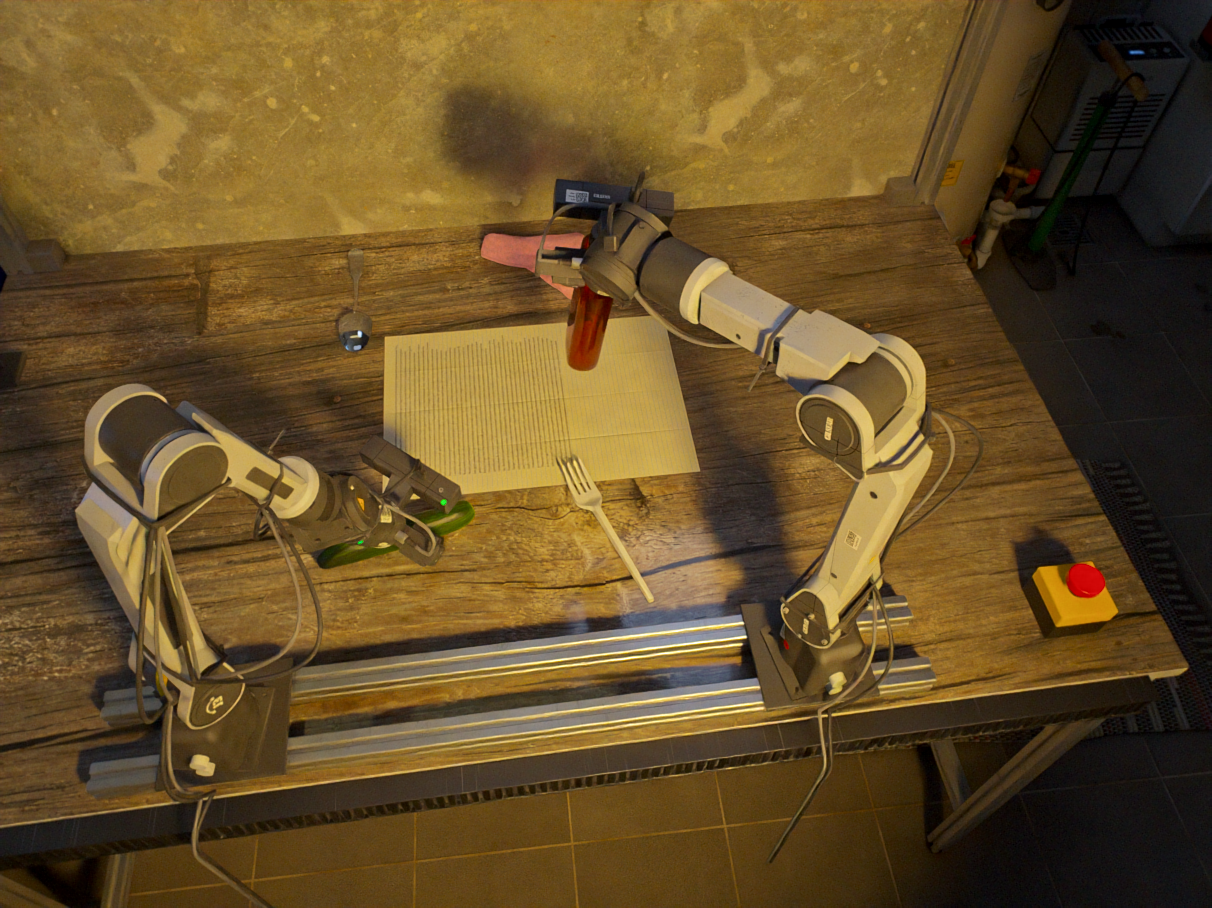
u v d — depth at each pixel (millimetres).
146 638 813
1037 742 1359
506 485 1224
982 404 1324
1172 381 2543
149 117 1312
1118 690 1071
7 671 1057
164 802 973
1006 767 1458
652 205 957
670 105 1413
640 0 1277
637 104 1403
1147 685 1076
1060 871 1778
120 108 1296
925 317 1428
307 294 1433
